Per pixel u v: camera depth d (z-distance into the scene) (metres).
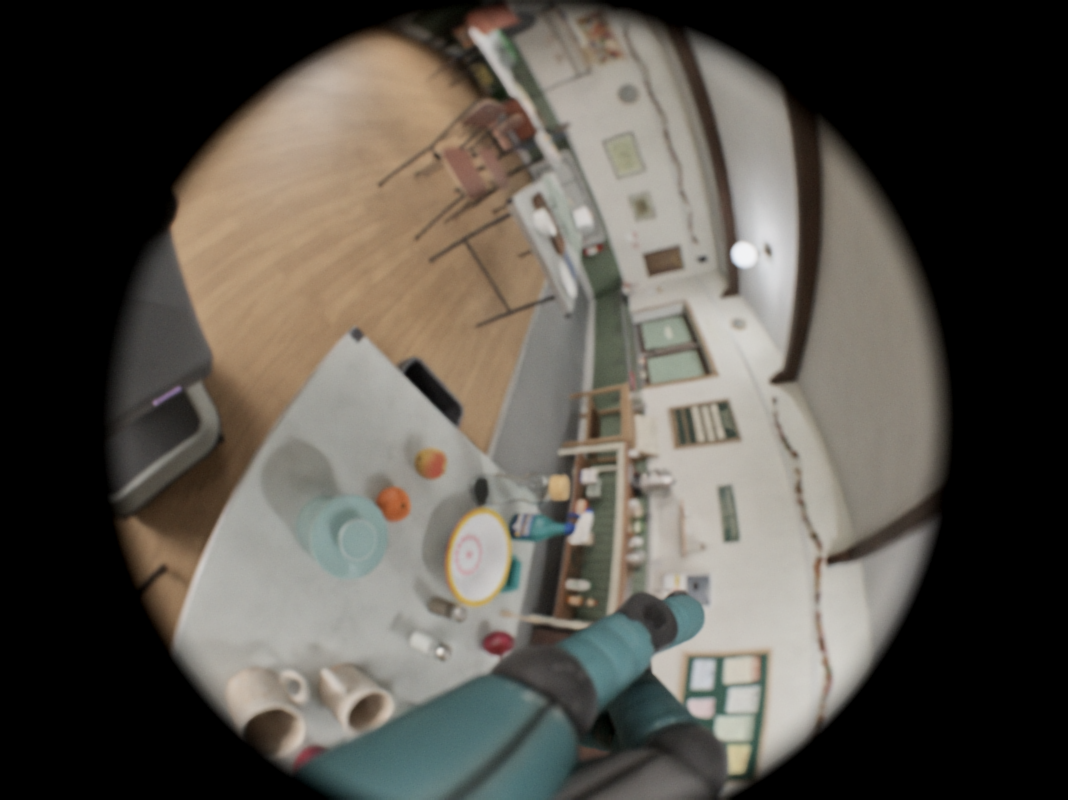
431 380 0.959
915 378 0.708
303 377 0.882
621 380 3.949
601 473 3.194
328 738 0.198
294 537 0.280
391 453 0.452
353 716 0.228
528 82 2.532
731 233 3.034
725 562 1.963
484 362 2.012
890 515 0.943
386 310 1.277
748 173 1.918
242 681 0.141
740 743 0.921
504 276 2.472
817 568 1.422
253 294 0.687
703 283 4.436
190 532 0.443
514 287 2.628
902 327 0.743
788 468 2.070
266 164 0.611
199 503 0.490
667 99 2.333
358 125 1.000
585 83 2.429
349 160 0.999
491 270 2.271
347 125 0.933
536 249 1.297
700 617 0.051
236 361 0.646
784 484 2.031
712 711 1.217
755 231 2.421
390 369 0.471
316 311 0.935
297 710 0.150
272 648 0.202
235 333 0.638
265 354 0.744
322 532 0.251
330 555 0.252
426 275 1.556
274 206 0.700
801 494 1.852
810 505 1.773
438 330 1.617
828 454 1.884
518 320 2.600
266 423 0.738
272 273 0.747
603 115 2.827
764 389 2.697
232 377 0.633
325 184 0.901
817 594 1.308
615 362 4.199
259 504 0.248
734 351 3.236
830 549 1.456
